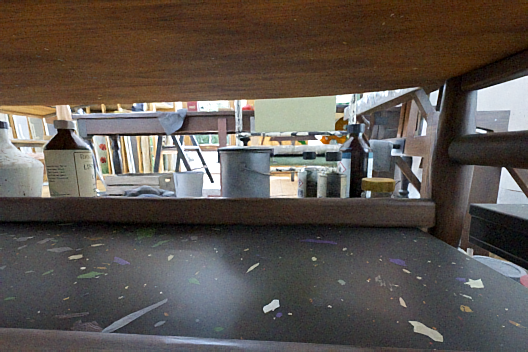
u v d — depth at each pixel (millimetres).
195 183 1682
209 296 169
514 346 123
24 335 85
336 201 307
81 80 272
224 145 1558
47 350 78
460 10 142
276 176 3643
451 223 290
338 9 140
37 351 78
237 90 326
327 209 307
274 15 145
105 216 333
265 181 399
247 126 1540
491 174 660
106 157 3515
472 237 308
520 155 197
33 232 308
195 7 136
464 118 271
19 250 252
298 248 249
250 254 236
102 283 187
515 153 201
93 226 330
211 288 178
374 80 286
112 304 161
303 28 161
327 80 284
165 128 1554
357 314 148
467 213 682
